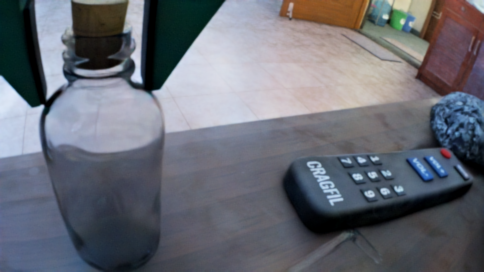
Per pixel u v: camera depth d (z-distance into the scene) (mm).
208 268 122
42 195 128
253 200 160
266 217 152
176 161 171
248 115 1270
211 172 170
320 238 148
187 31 76
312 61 1999
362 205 149
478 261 144
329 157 177
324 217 141
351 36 2920
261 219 151
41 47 1399
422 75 2333
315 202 145
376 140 240
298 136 218
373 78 2041
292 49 2108
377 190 161
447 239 161
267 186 171
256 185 169
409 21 4406
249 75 1591
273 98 1441
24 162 140
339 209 143
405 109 310
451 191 181
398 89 2002
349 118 259
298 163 166
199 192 156
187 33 77
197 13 73
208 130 201
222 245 133
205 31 2026
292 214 157
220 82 1456
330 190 153
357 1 3038
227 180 168
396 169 182
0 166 131
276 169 184
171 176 161
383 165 182
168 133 189
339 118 255
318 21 3030
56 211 124
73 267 105
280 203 162
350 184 161
